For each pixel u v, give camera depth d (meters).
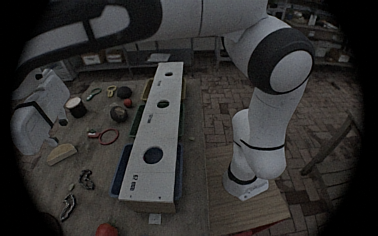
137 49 2.939
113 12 0.139
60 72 2.629
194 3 0.176
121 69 2.971
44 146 1.709
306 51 0.188
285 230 1.058
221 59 2.660
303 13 2.324
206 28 0.209
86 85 2.632
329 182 1.049
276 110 0.344
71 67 2.519
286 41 0.186
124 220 0.486
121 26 0.151
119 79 2.705
